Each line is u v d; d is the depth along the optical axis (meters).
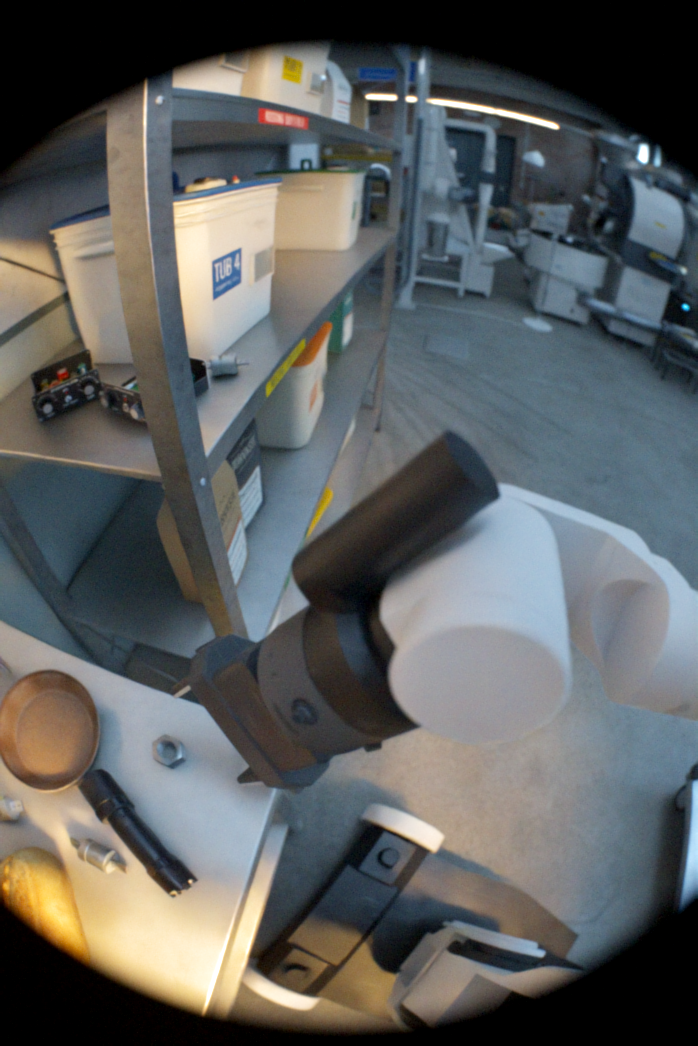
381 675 0.197
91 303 0.523
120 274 0.275
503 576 0.156
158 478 0.440
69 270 0.479
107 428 0.492
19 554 0.671
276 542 0.962
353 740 0.219
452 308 3.335
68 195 0.511
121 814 0.320
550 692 0.141
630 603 0.205
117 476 0.994
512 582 0.153
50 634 0.820
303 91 0.489
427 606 0.159
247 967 0.601
